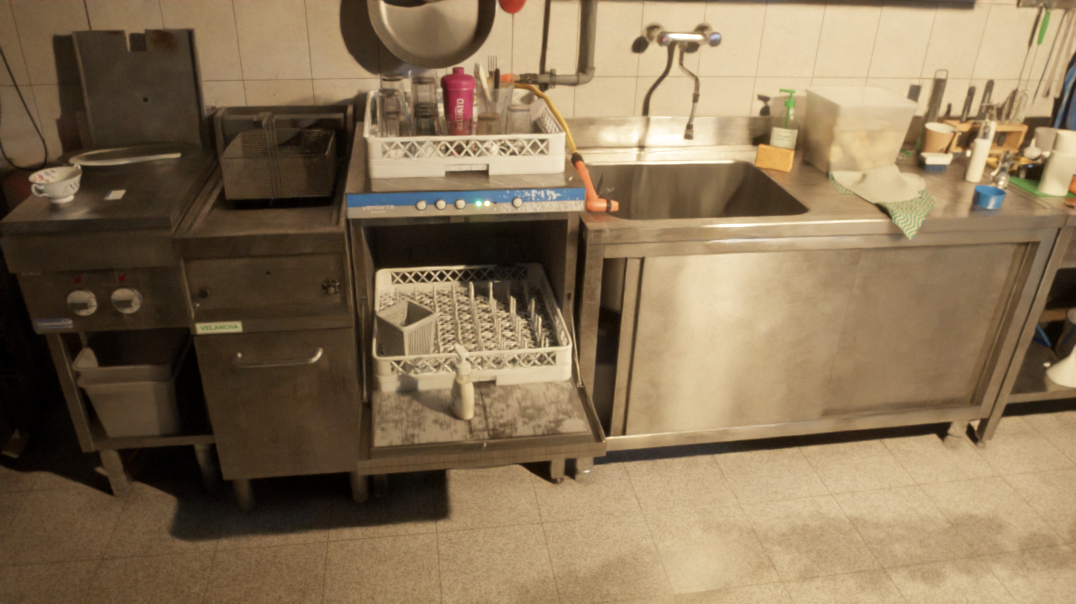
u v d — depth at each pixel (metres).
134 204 1.858
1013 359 2.400
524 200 1.863
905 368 2.359
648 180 2.464
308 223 1.909
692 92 2.300
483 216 1.930
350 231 1.896
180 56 2.172
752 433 2.346
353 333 1.964
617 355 2.146
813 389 2.312
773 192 2.329
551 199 1.873
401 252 2.522
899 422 2.424
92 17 2.138
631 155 2.481
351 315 1.941
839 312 2.190
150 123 2.229
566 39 2.378
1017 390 2.502
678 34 2.361
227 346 1.925
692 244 2.001
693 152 2.531
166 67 2.177
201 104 2.218
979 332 2.339
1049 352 2.722
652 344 2.141
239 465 2.102
